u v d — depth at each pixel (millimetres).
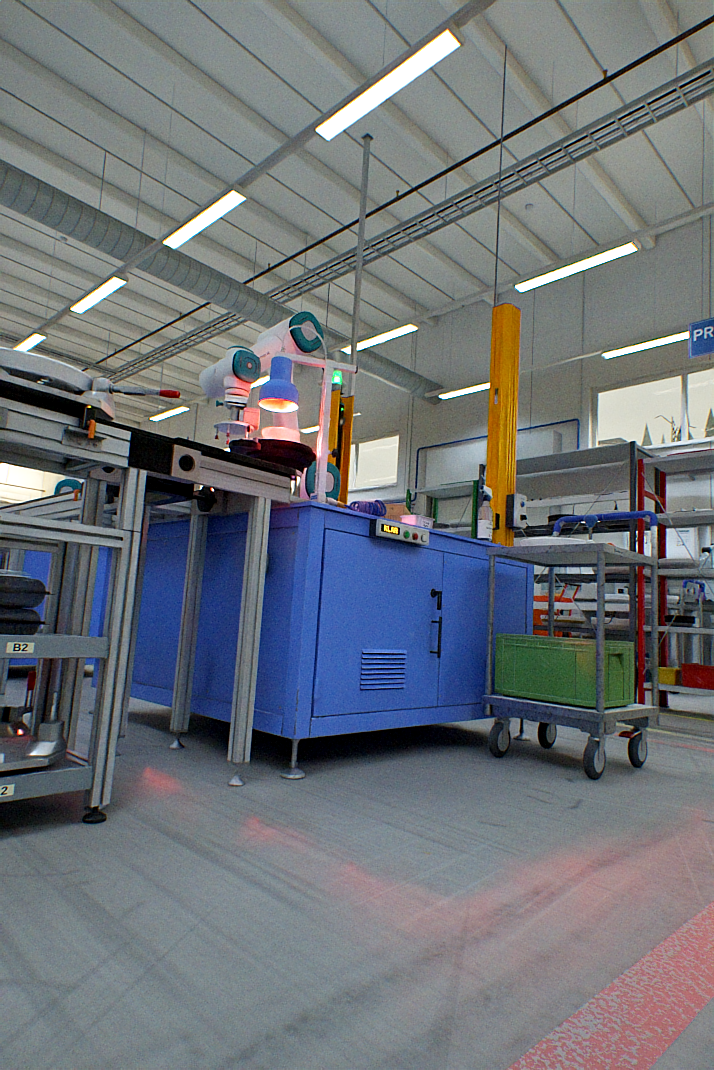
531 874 1265
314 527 1978
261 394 2430
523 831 1529
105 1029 736
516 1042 756
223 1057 700
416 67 4140
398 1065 704
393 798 1736
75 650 1382
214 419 15897
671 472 4807
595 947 993
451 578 2469
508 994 851
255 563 1843
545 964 932
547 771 2202
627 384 8717
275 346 2891
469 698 2511
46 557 4024
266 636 2056
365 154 7170
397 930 1001
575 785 2028
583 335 9183
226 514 2243
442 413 10797
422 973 885
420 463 10982
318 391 13196
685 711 4418
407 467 11179
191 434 16585
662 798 1945
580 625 4934
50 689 1717
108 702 1440
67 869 1159
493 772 2130
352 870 1224
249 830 1412
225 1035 735
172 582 2513
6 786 1277
